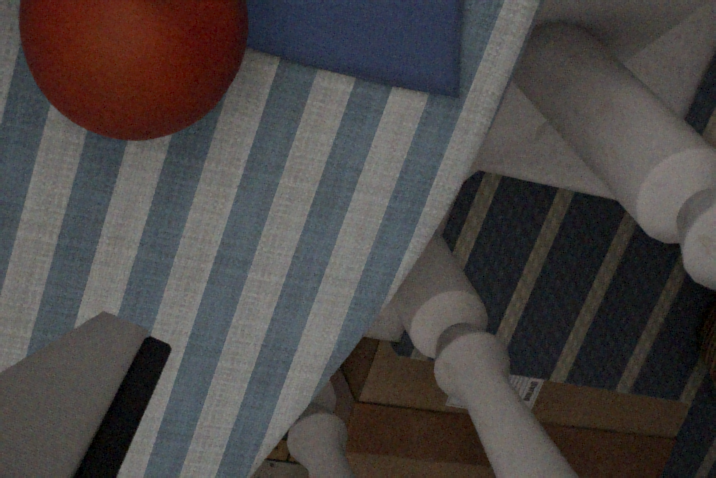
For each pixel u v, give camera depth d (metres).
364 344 1.132
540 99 0.487
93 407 0.076
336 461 0.638
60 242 0.421
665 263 1.043
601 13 0.497
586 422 1.199
